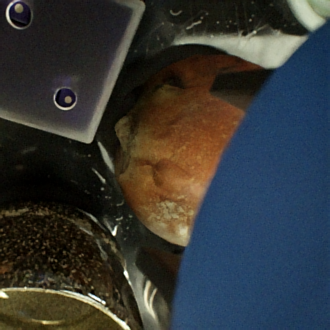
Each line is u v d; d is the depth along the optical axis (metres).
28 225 0.147
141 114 0.138
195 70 0.135
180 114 0.127
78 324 0.206
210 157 0.120
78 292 0.120
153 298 0.223
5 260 0.124
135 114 0.141
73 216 0.166
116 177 0.169
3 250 0.130
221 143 0.119
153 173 0.138
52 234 0.144
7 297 0.216
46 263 0.124
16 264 0.122
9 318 0.212
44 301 0.219
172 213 0.141
